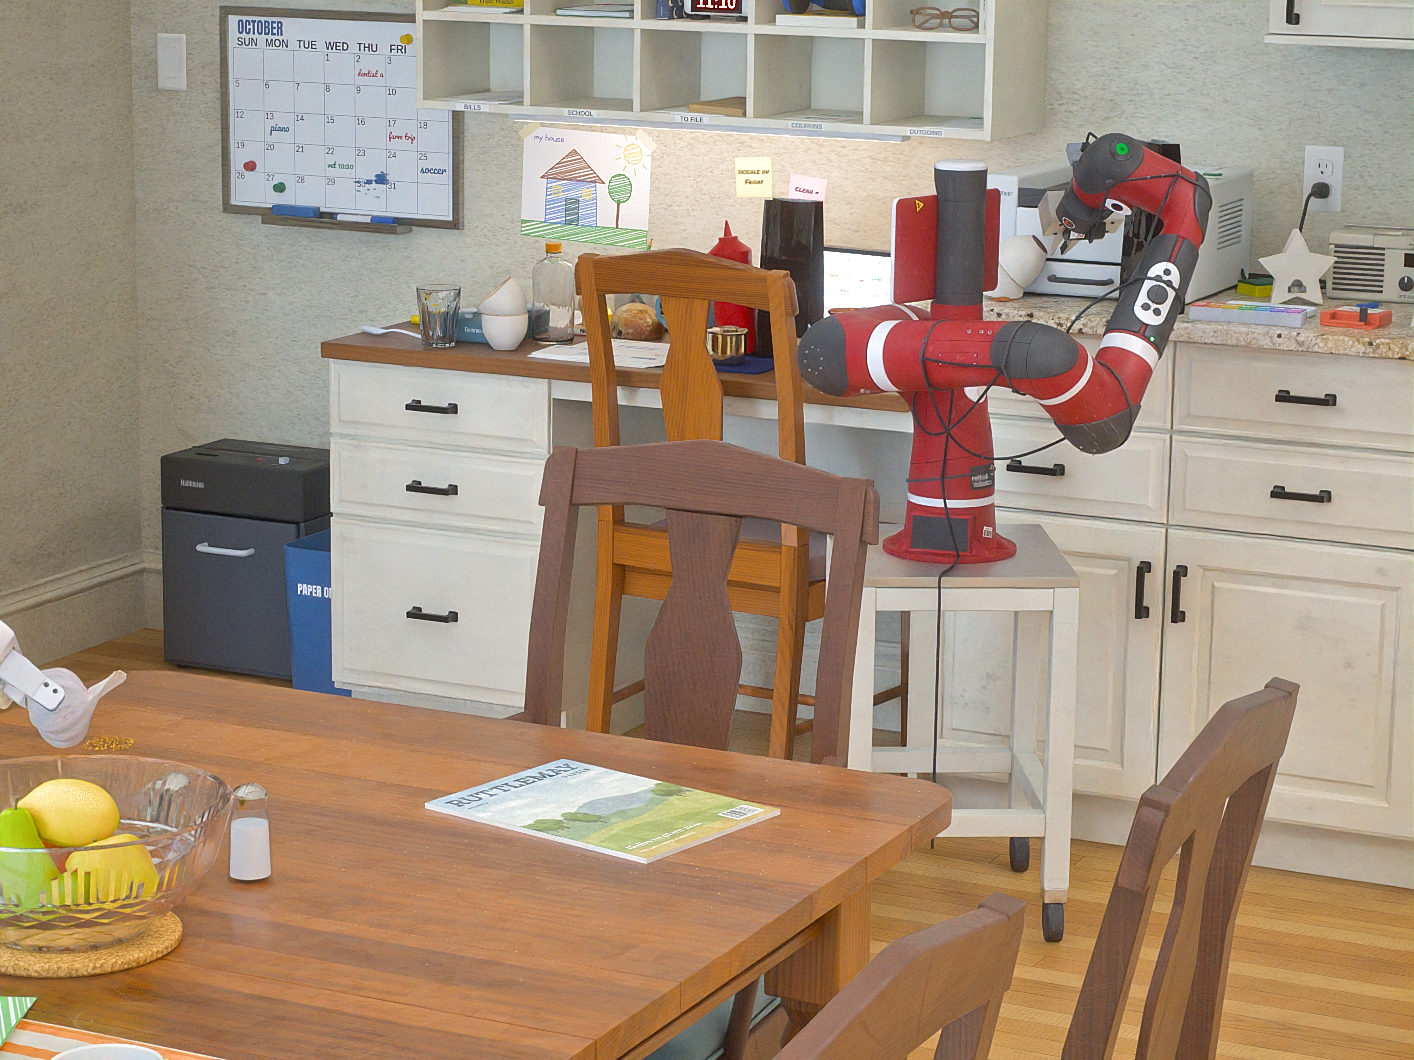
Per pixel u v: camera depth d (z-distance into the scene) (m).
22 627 6.749
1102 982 2.571
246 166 6.803
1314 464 5.357
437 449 6.071
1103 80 6.016
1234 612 5.458
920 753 5.496
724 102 6.171
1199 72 5.936
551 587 3.899
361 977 2.738
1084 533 5.546
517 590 6.043
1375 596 5.359
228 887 2.964
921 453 5.193
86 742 3.421
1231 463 5.413
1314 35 5.632
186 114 6.883
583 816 3.174
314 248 6.806
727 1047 3.507
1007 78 5.885
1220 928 2.919
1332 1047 4.773
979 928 2.207
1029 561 5.184
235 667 6.716
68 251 6.789
